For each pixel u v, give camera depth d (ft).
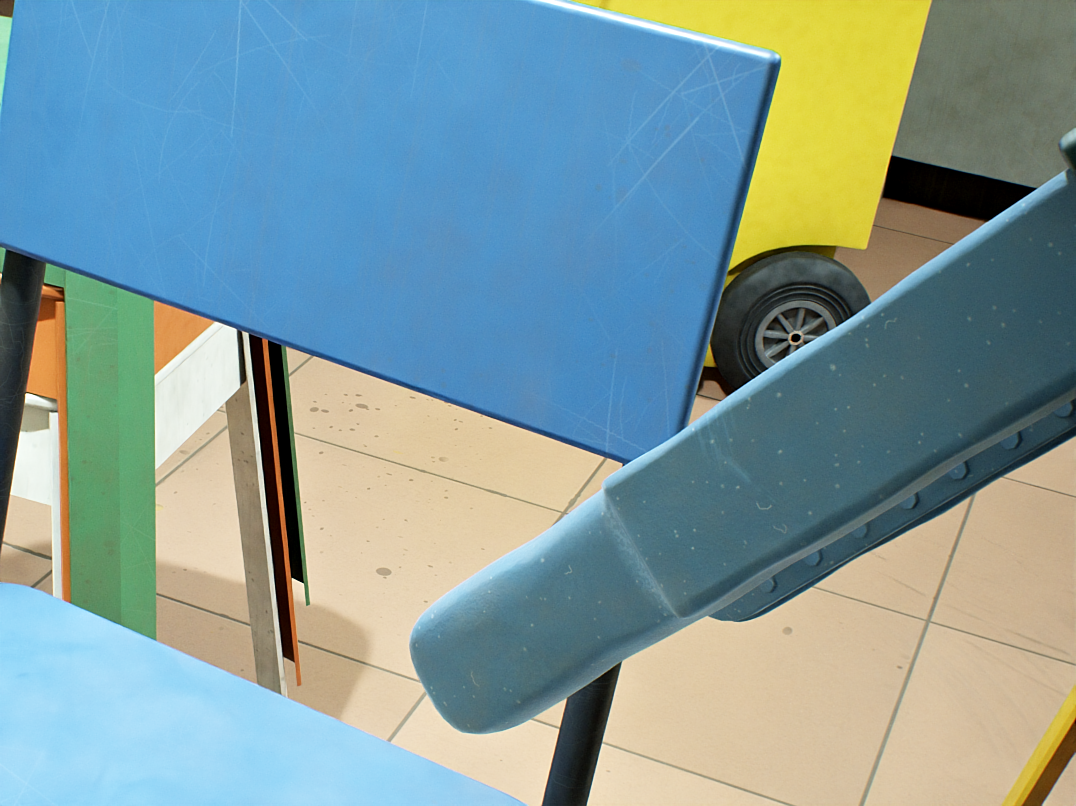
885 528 0.941
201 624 6.414
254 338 5.253
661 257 2.863
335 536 7.001
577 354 2.958
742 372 8.202
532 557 0.778
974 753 6.216
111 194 3.308
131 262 3.317
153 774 3.234
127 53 3.236
